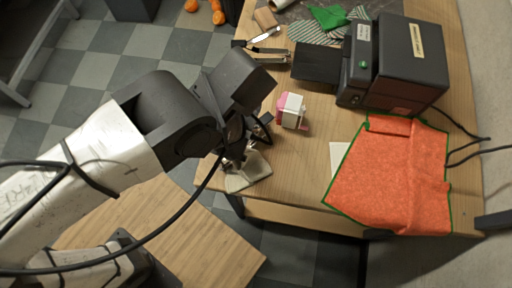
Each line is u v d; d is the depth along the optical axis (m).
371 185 0.631
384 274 1.116
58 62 1.866
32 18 2.032
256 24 0.802
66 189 0.190
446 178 0.639
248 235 1.459
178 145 0.233
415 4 0.840
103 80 1.802
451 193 0.626
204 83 0.281
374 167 0.646
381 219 0.605
